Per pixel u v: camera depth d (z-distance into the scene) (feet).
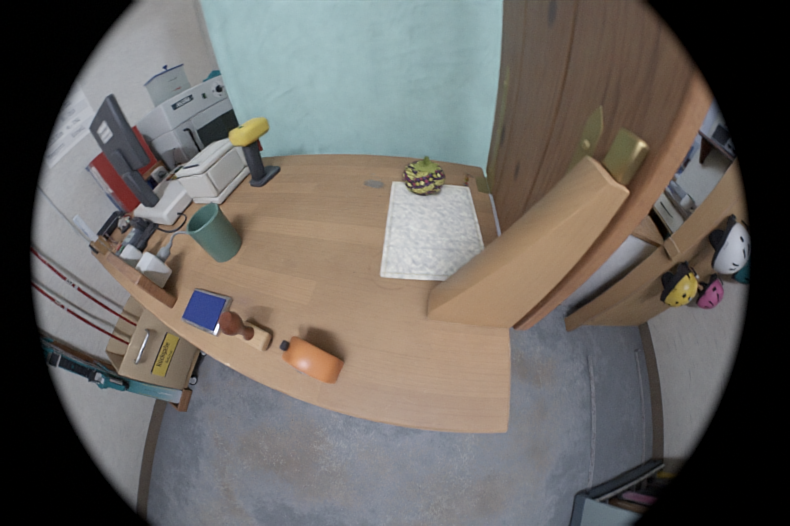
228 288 1.013
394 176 1.573
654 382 2.202
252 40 1.166
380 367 0.798
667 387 1.760
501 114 1.055
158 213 1.262
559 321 3.784
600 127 0.295
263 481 2.075
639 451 1.476
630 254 2.231
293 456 2.467
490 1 0.785
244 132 1.205
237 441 2.461
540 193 0.672
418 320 0.917
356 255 1.135
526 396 2.979
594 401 2.584
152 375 1.904
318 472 2.335
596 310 2.827
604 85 0.240
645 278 1.794
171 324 0.850
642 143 0.175
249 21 0.994
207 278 1.051
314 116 1.904
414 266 1.068
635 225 0.272
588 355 3.215
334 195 1.452
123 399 1.512
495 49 1.103
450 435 2.737
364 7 0.980
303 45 1.275
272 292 1.004
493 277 0.557
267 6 0.900
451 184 1.509
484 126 1.708
